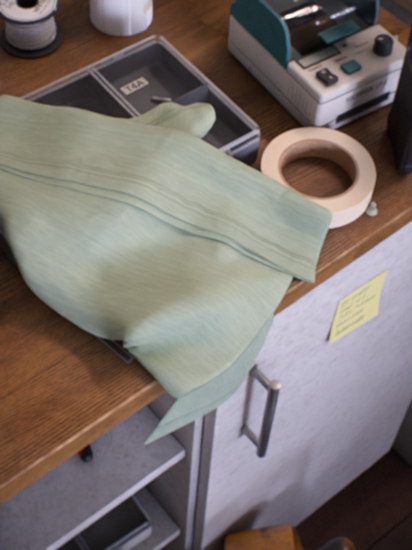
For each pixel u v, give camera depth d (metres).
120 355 0.875
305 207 0.935
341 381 1.246
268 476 1.313
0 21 1.150
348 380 1.263
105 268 0.887
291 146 1.002
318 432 1.331
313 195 0.994
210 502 1.220
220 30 1.147
